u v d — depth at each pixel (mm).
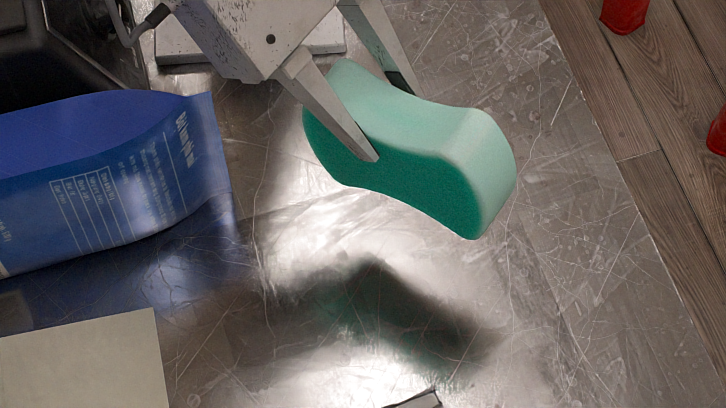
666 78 2065
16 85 933
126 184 936
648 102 2044
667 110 2037
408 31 1132
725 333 1859
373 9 848
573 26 2113
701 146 2006
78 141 911
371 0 846
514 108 1094
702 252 1920
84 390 977
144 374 983
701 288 1893
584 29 2110
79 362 988
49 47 910
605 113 2034
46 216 940
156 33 1114
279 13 790
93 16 984
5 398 974
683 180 1978
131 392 976
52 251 984
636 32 2107
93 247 998
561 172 1065
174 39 1111
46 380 981
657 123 2026
